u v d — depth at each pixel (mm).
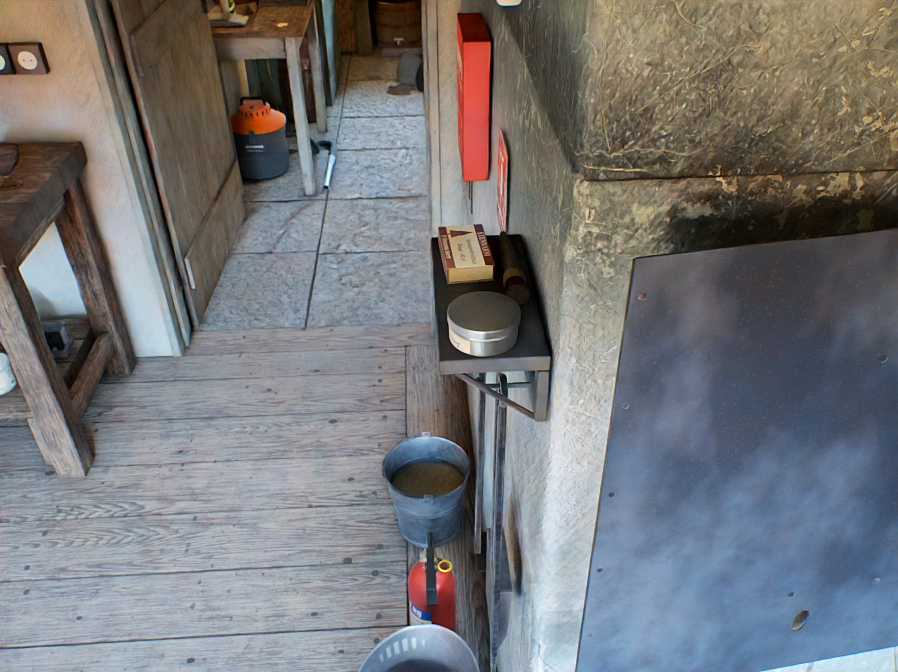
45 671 1957
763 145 744
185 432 2637
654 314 714
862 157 756
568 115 777
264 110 4071
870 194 784
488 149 1551
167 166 2788
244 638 2019
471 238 1075
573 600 1140
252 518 2336
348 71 5679
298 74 3692
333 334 3074
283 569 2188
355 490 2418
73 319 2787
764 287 720
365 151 4501
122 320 2819
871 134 743
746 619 1046
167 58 2814
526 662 1311
